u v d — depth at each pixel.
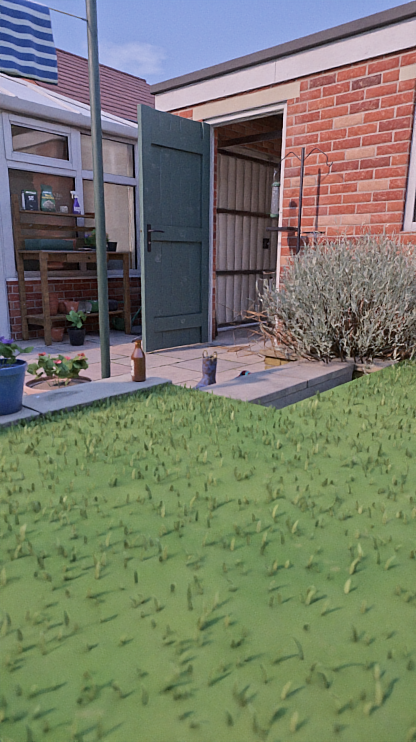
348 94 3.545
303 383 2.170
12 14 1.675
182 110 4.558
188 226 4.422
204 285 4.658
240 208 5.665
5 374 1.560
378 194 3.517
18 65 1.715
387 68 3.351
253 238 5.933
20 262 4.738
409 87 3.279
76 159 5.104
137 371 2.035
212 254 4.721
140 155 3.925
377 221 3.551
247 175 5.668
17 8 1.682
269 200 6.053
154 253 4.191
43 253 4.462
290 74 3.784
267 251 6.186
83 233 5.312
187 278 4.515
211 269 4.744
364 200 3.588
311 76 3.703
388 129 3.405
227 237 5.587
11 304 4.798
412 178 3.391
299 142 3.848
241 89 4.085
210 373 2.285
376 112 3.439
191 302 4.602
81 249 4.796
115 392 1.890
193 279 4.573
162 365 3.860
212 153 4.510
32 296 4.948
